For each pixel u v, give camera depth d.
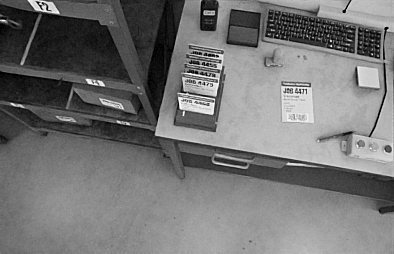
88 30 0.984
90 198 1.763
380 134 0.916
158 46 1.393
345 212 1.775
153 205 1.760
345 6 0.967
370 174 0.900
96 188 1.778
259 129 0.912
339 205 1.784
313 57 0.976
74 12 0.629
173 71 0.953
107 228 1.723
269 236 1.732
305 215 1.766
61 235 1.708
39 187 1.771
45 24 0.987
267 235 1.733
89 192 1.771
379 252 1.722
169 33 1.265
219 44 0.980
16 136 1.845
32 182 1.777
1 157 1.810
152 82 1.348
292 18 0.984
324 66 0.969
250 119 0.919
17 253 1.676
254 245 1.718
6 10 0.996
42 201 1.752
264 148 0.897
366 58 0.966
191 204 1.766
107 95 1.177
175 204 1.764
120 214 1.744
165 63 1.269
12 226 1.712
